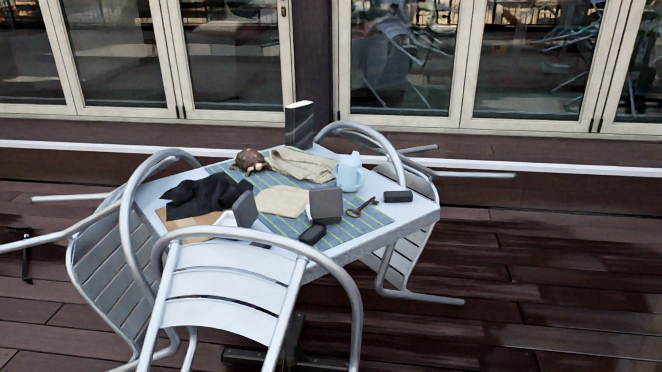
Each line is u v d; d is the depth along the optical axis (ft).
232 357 5.583
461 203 9.131
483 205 9.077
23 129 10.942
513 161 8.776
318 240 3.816
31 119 11.613
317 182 4.772
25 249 7.875
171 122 11.110
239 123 10.846
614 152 9.074
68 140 10.224
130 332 4.869
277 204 4.348
